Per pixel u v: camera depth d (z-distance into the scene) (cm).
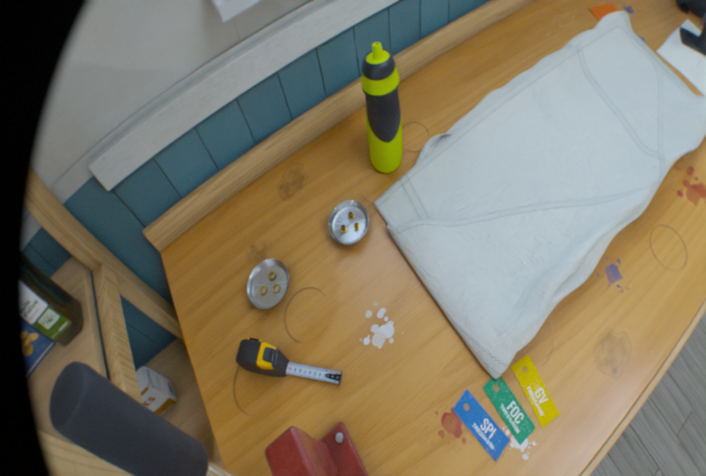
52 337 50.7
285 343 66.0
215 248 74.4
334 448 57.2
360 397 61.9
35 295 44.4
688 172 77.7
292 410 61.4
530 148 79.9
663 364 61.6
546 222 72.2
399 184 77.4
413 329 66.1
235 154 76.9
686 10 104.0
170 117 60.4
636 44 93.4
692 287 66.8
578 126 81.7
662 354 62.2
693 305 65.4
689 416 131.3
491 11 95.1
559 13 101.2
